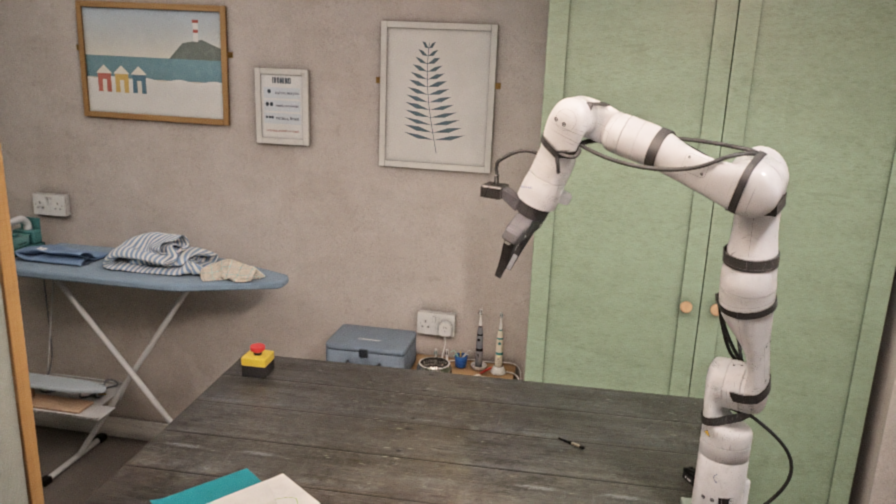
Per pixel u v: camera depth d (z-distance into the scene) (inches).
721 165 46.76
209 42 112.98
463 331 117.04
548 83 83.06
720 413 56.82
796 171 80.62
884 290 81.67
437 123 109.35
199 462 65.36
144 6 113.17
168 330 127.47
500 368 112.32
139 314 127.80
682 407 78.49
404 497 61.36
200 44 113.34
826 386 85.78
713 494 57.11
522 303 114.02
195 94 115.51
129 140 119.94
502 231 111.80
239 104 114.81
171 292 125.49
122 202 123.01
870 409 87.74
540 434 72.05
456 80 107.26
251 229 119.71
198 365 128.07
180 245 114.96
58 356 133.28
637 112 82.27
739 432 56.02
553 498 61.92
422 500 61.04
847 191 80.13
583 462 67.44
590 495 62.51
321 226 117.24
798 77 78.28
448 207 112.48
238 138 116.24
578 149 51.58
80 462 126.24
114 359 131.12
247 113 114.92
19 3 117.68
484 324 116.07
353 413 74.85
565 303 89.31
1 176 56.68
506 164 109.16
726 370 55.34
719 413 56.72
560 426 73.69
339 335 112.58
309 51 110.62
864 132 78.37
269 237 119.45
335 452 67.68
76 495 117.26
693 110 81.09
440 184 111.83
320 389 79.73
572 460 67.71
